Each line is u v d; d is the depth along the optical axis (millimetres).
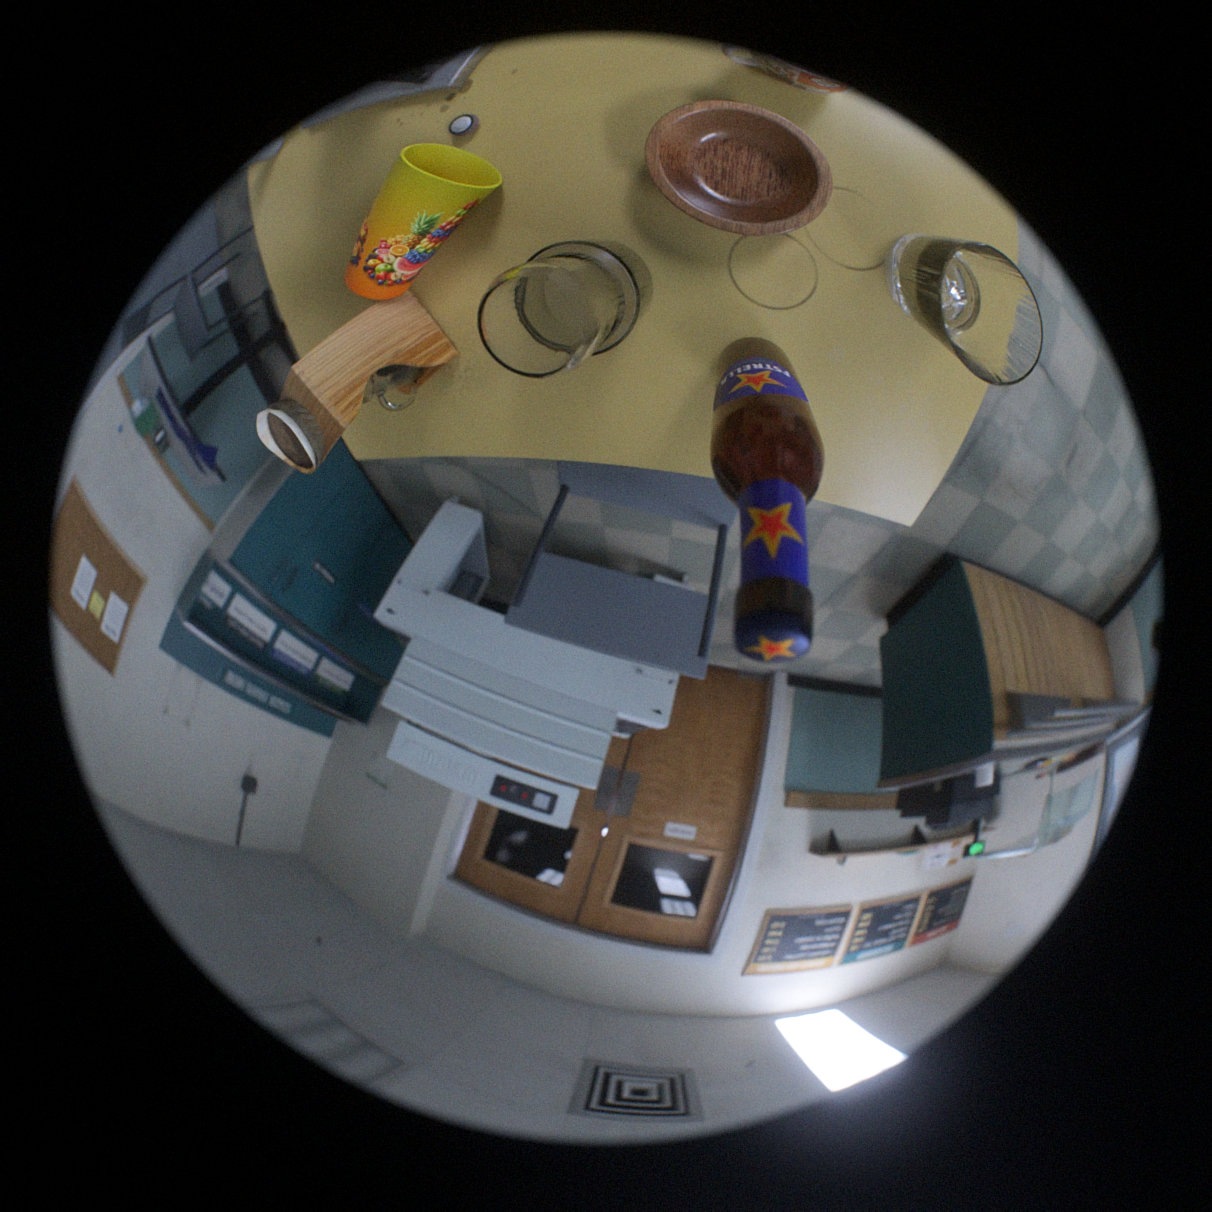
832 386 202
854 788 1777
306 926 734
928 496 235
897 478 239
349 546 1608
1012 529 723
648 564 1727
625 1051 595
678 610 673
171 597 764
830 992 817
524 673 1308
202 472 651
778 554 107
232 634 1203
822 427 235
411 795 1851
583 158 99
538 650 1363
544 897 1687
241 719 1239
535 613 668
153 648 621
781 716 2158
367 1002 433
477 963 1290
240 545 930
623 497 767
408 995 660
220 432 893
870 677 2061
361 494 1613
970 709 672
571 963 1329
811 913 1320
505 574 2231
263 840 1157
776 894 1480
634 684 1381
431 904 1551
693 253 154
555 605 675
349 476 1496
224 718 1103
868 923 1121
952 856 1094
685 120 51
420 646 1257
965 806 614
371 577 1817
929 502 881
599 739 1249
